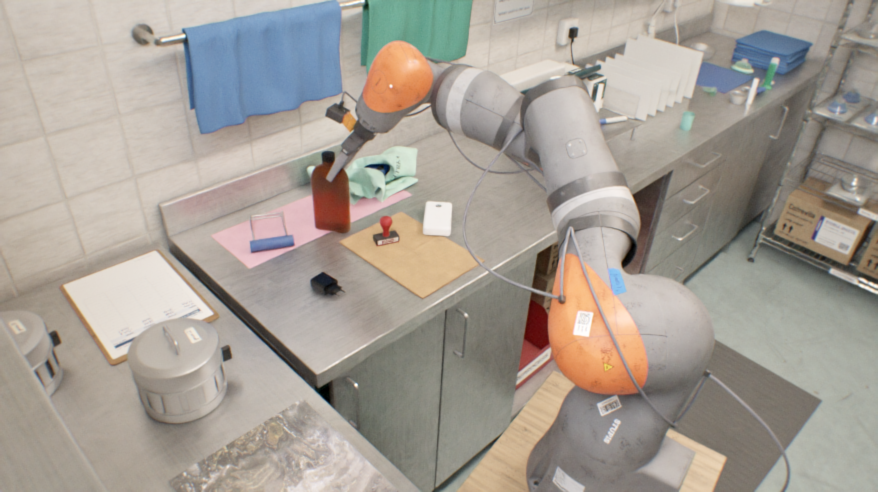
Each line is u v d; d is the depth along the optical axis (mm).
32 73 1235
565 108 1063
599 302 883
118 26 1310
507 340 1839
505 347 1850
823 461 2222
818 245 2988
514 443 1216
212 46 1374
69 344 1272
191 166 1572
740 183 2834
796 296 2987
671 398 946
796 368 2595
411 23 1761
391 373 1479
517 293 1754
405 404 1587
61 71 1270
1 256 1344
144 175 1496
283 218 1633
